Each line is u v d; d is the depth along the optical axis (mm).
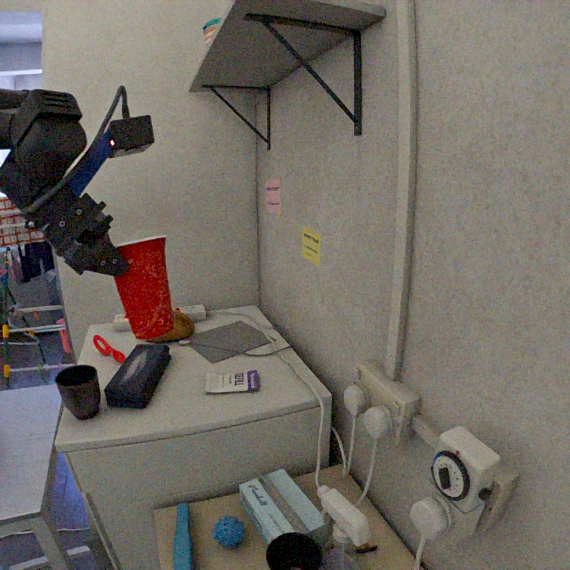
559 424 314
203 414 685
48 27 863
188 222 1194
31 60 3103
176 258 1206
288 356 926
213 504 667
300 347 1015
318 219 828
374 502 691
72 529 1251
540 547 325
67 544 1180
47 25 860
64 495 1422
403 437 545
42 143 271
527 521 343
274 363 890
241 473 723
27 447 635
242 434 699
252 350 956
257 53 709
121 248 367
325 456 801
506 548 369
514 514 362
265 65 802
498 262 388
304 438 762
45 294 3077
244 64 788
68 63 918
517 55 316
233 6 470
